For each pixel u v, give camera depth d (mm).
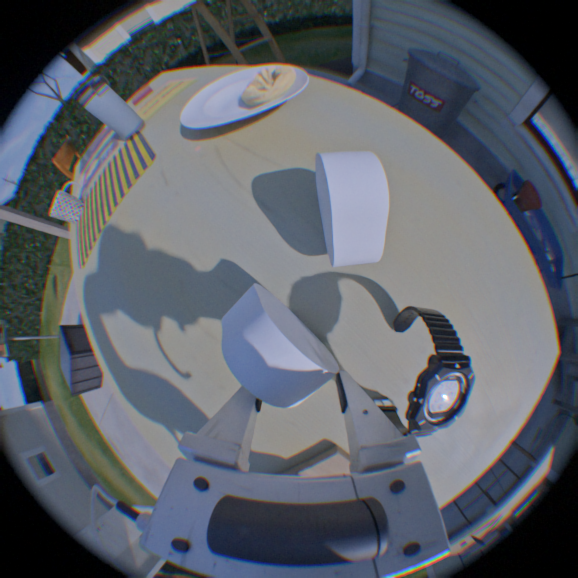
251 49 1393
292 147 213
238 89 233
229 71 275
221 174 226
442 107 501
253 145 223
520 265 145
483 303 159
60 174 1067
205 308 211
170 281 223
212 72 290
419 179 185
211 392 203
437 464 142
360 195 104
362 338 183
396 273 183
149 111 313
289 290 198
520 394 121
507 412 124
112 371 237
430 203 181
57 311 1504
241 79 220
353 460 65
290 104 224
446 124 620
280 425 187
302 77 187
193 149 243
